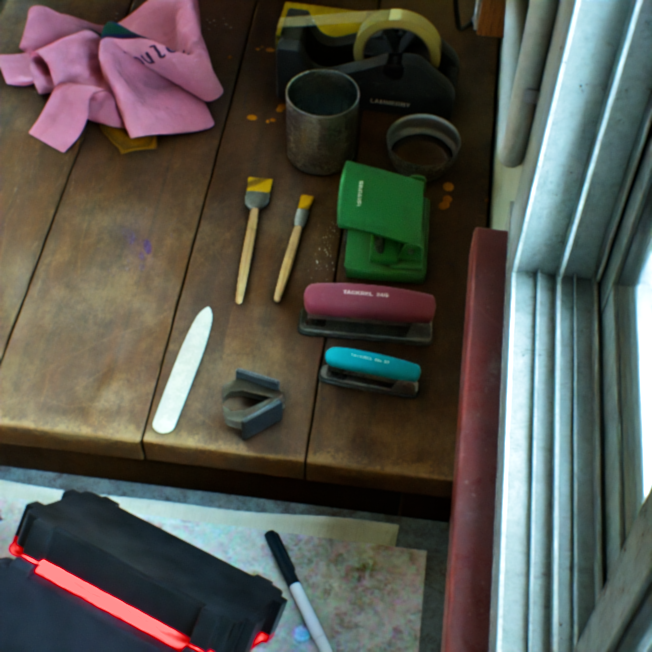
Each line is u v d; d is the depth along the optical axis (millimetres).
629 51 766
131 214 1256
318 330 1162
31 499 1090
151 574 938
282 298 1193
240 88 1382
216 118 1350
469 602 790
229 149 1320
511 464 832
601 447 843
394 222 1186
